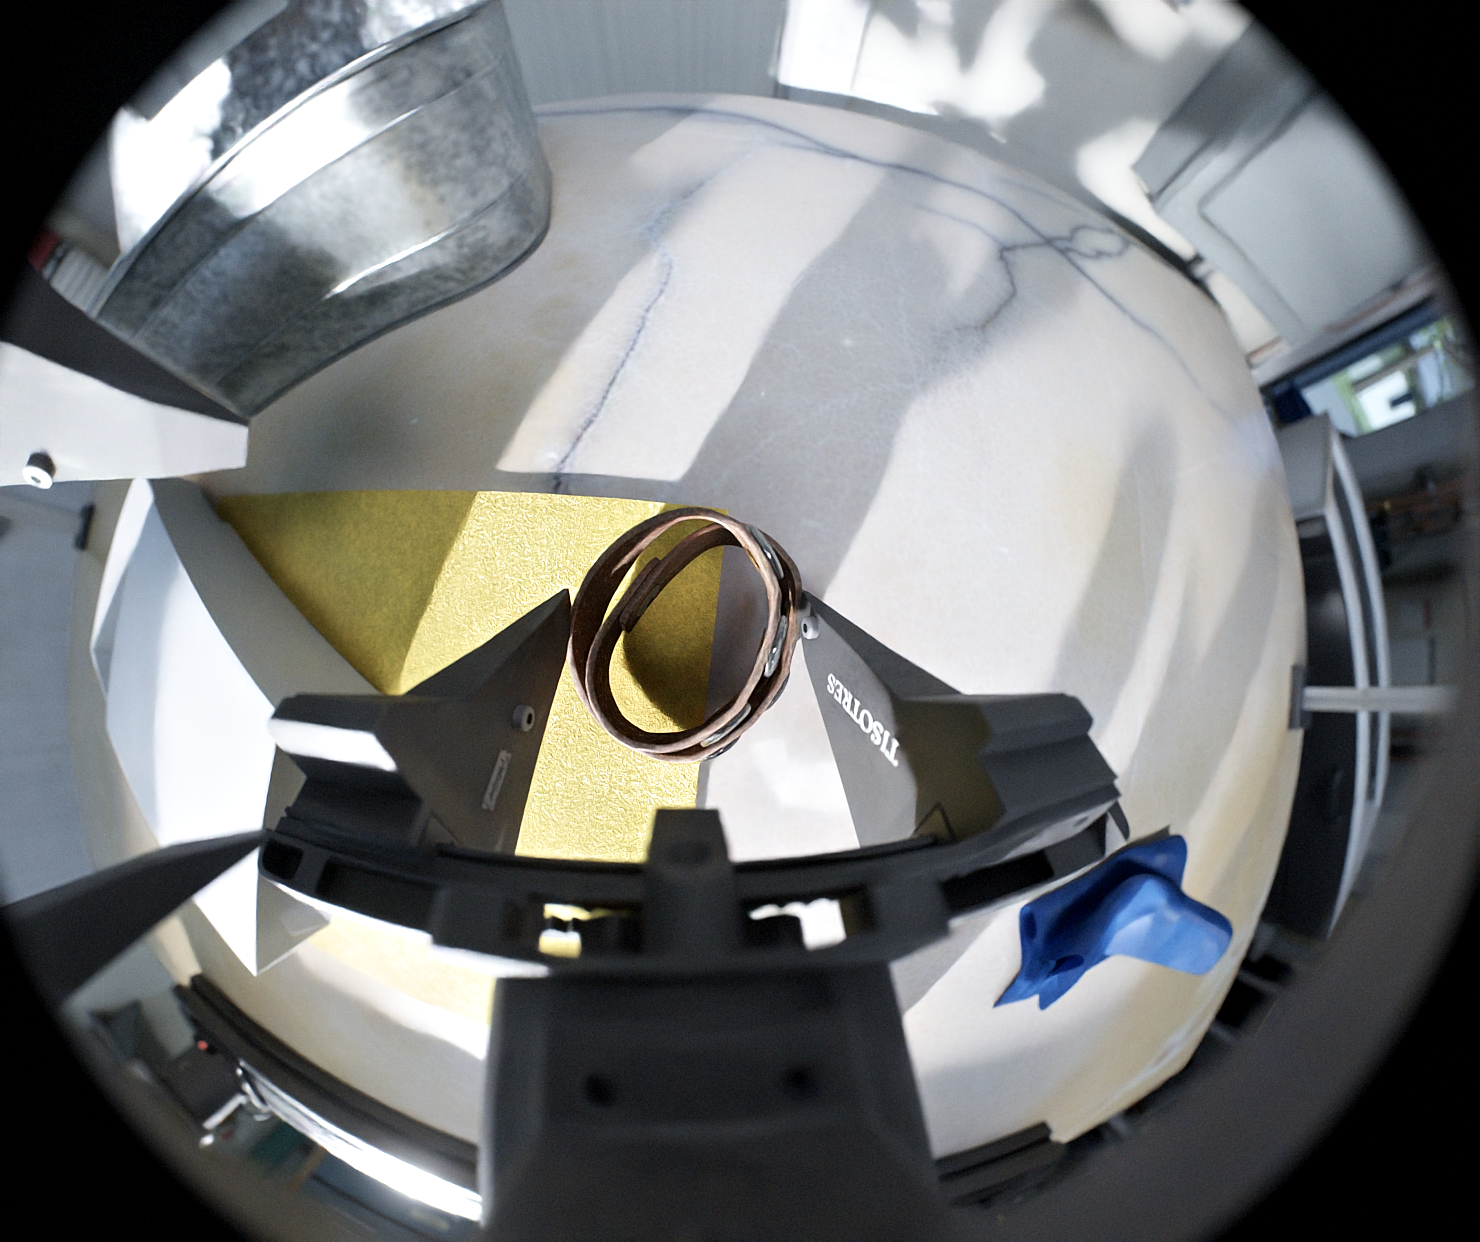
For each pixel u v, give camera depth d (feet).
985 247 0.601
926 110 0.784
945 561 0.520
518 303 0.529
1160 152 0.455
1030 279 0.600
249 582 0.392
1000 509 0.533
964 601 0.517
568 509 0.494
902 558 0.517
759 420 0.525
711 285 0.546
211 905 0.223
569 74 0.692
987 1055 0.445
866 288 0.562
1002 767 0.178
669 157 0.586
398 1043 0.389
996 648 0.513
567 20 0.453
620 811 0.463
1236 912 0.493
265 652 0.319
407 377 0.509
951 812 0.199
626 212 0.560
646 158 0.584
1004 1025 0.454
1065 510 0.542
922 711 0.233
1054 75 0.428
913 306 0.564
